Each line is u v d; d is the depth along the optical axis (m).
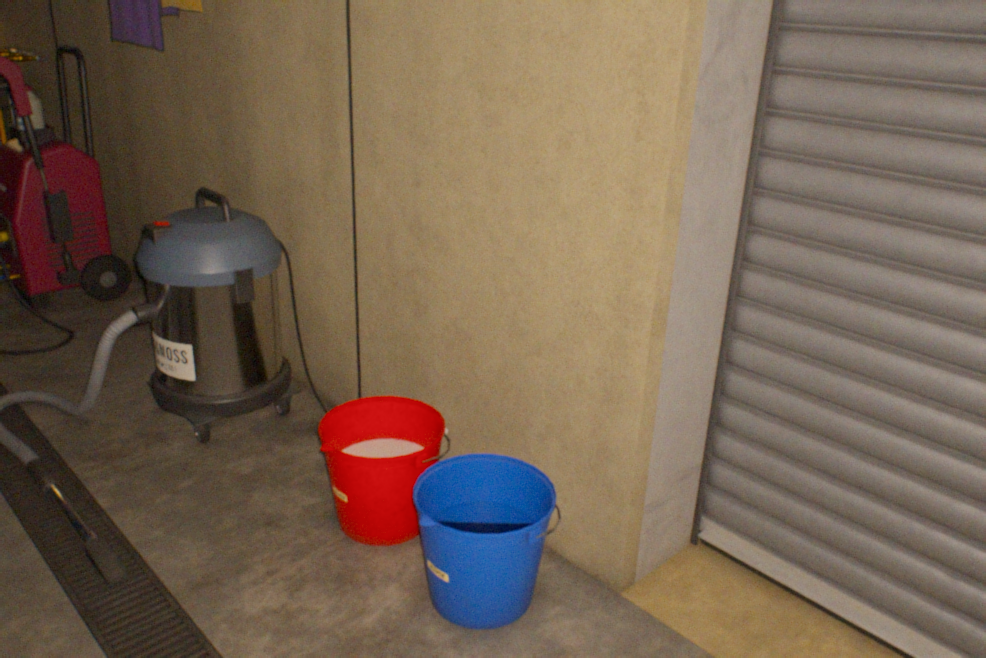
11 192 2.910
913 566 1.526
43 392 2.380
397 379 2.162
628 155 1.442
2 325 2.898
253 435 2.265
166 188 3.005
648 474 1.654
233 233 2.074
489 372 1.871
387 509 1.789
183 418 2.338
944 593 1.492
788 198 1.547
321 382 2.477
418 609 1.659
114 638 1.563
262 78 2.310
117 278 3.134
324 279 2.319
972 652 1.481
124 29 2.638
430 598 1.684
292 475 2.090
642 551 1.737
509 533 1.495
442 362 1.996
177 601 1.658
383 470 1.736
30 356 2.675
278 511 1.946
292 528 1.888
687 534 1.861
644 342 1.515
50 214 2.897
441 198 1.851
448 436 2.051
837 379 1.551
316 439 2.258
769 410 1.674
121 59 3.031
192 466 2.111
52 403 2.353
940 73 1.299
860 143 1.415
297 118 2.223
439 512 1.725
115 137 3.265
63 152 2.919
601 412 1.639
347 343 2.309
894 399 1.480
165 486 2.024
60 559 1.768
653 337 1.511
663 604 1.698
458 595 1.579
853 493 1.588
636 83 1.394
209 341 2.108
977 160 1.289
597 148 1.489
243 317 2.125
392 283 2.074
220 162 2.629
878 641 1.608
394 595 1.694
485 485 1.759
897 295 1.429
